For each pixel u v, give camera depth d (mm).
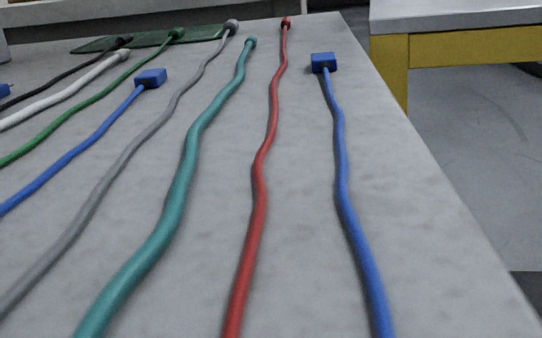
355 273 127
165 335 113
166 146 233
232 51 454
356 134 220
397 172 180
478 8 461
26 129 286
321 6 8304
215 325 115
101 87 371
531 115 2510
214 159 211
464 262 126
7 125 289
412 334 105
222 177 193
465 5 490
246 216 161
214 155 215
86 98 342
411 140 207
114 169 204
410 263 129
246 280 124
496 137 2295
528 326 104
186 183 180
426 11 480
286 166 196
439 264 127
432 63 480
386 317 106
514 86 2997
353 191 170
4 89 375
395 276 124
